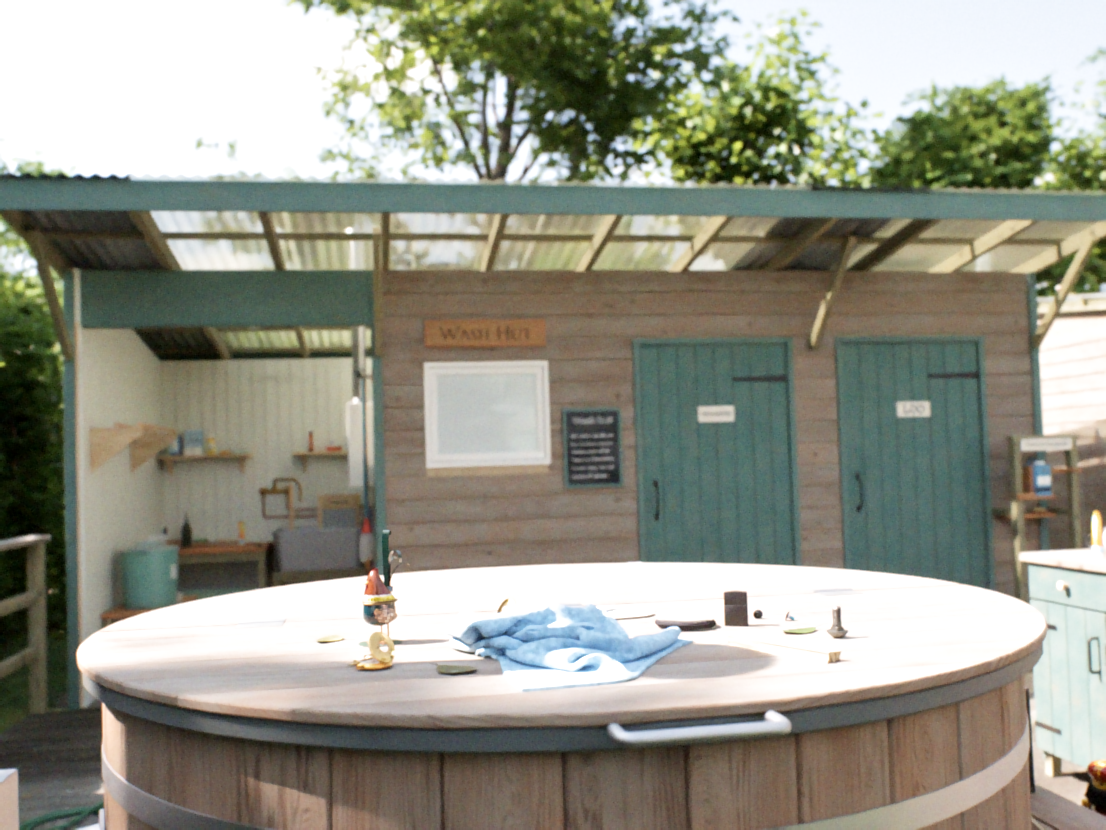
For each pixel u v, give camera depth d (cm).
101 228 556.5
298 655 151.6
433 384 606.9
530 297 618.4
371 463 649.4
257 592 233.9
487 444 612.1
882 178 2567.7
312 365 802.5
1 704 577.3
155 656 154.2
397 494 600.1
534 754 114.6
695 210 541.6
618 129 2453.0
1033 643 144.1
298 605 208.8
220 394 789.9
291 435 797.6
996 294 670.5
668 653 143.9
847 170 2921.3
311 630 175.3
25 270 1598.9
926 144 2489.5
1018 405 669.8
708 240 586.6
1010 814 143.6
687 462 630.6
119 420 656.3
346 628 176.4
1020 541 634.9
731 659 138.5
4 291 1675.1
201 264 617.4
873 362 654.2
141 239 561.4
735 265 679.1
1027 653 141.2
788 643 141.2
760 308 642.7
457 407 610.1
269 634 172.3
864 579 222.6
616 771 114.6
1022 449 636.5
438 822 115.6
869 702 119.8
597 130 2498.7
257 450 792.7
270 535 791.6
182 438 783.8
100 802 399.3
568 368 620.5
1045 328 658.6
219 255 608.2
